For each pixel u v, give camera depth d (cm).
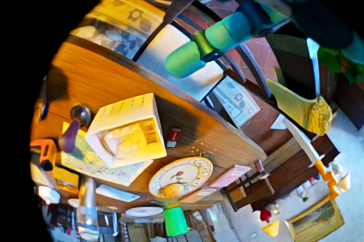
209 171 50.6
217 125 35.2
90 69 11.6
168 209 86.8
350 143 157.9
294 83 17.9
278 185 206.8
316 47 7.8
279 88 20.9
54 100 9.3
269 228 194.1
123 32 42.6
